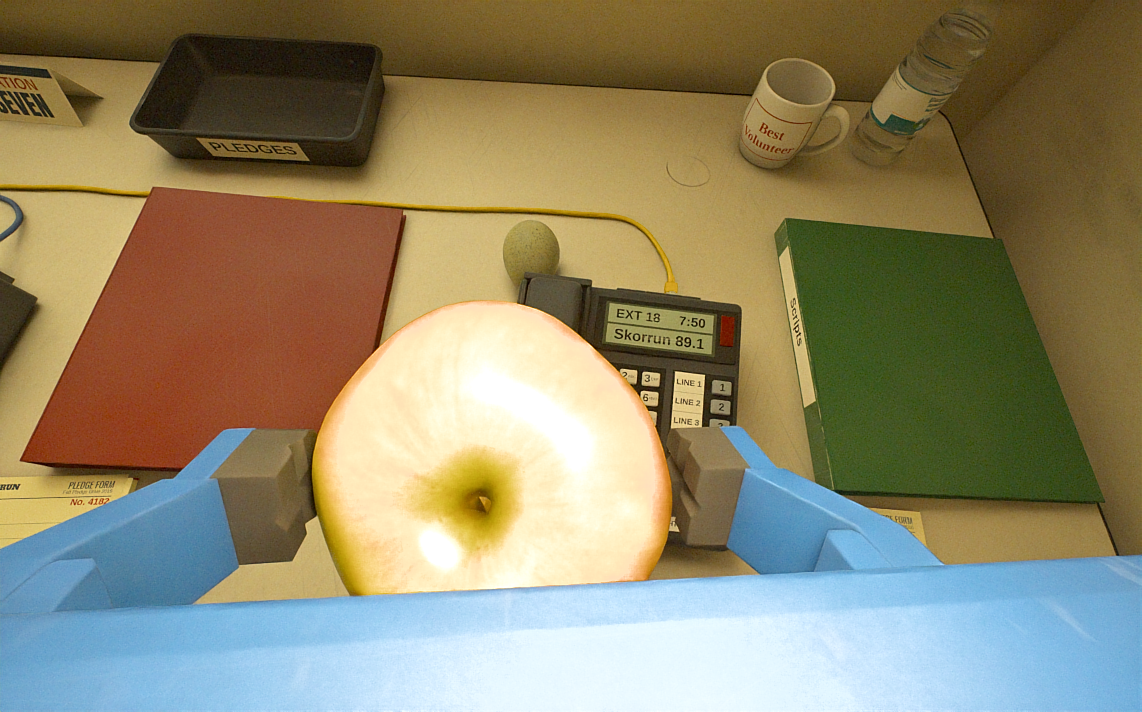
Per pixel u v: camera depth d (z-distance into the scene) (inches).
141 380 17.25
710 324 17.10
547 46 25.24
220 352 17.96
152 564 2.67
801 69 21.82
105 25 24.88
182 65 23.19
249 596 15.56
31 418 17.54
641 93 25.58
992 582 2.13
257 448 3.23
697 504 3.57
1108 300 21.46
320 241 20.28
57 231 20.74
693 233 22.05
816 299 19.57
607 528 2.94
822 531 3.02
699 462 3.46
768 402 18.92
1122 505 20.60
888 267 20.65
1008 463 17.61
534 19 24.00
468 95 25.00
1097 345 21.82
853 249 20.83
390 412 3.00
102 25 24.89
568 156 23.61
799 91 22.70
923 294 20.28
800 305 19.41
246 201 20.65
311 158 22.15
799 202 23.03
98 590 2.24
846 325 19.23
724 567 16.47
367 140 22.69
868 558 2.61
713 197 22.94
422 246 21.18
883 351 18.93
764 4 23.06
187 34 23.12
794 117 20.77
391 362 3.14
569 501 2.92
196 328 18.22
